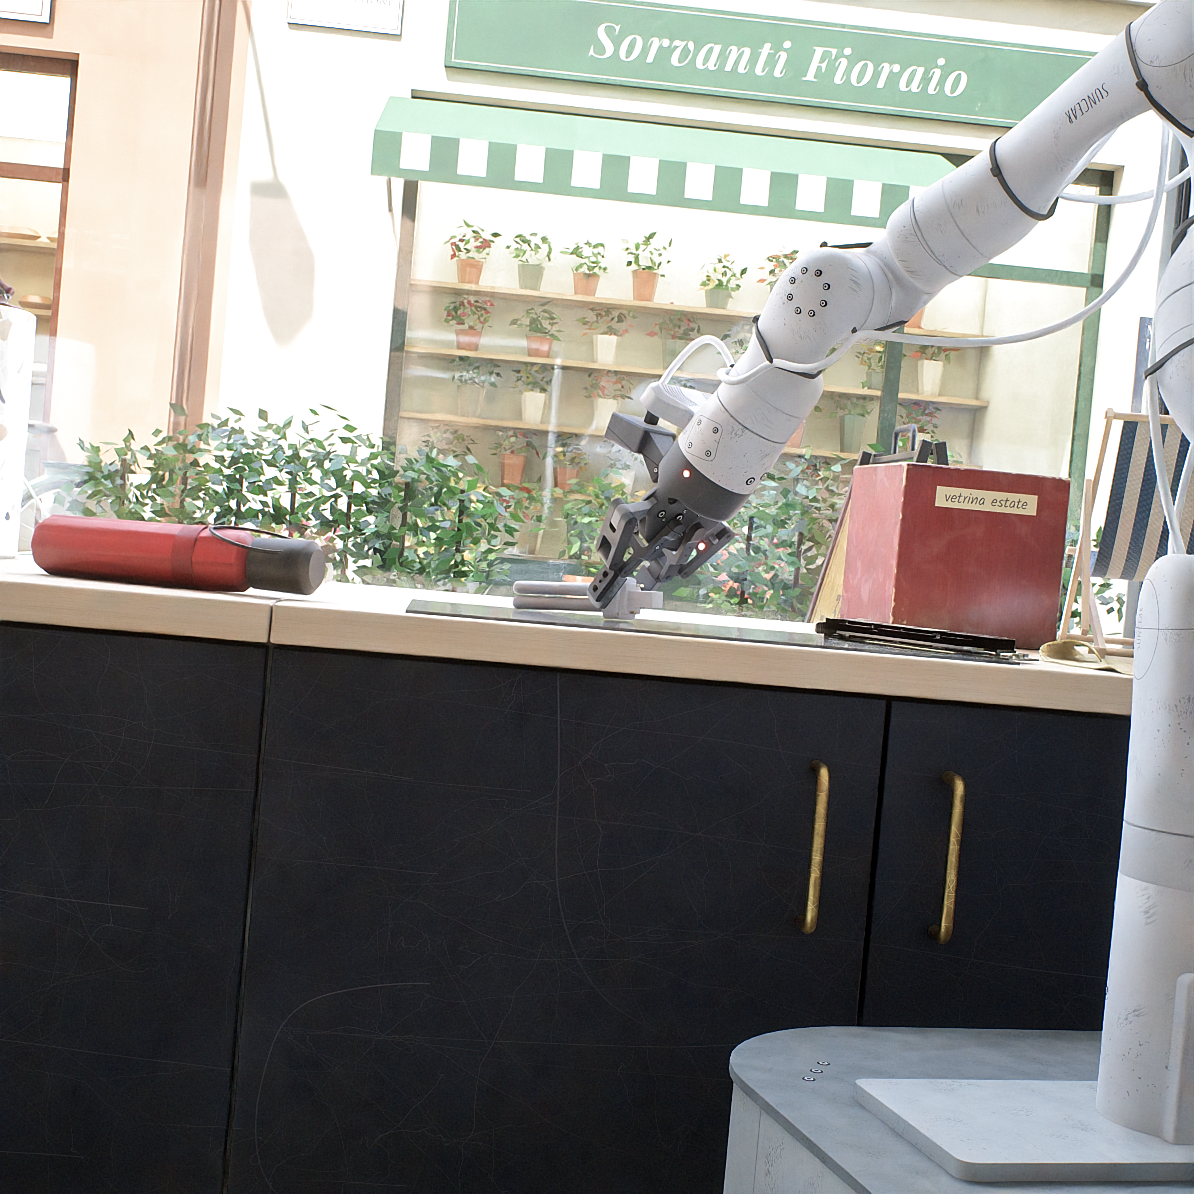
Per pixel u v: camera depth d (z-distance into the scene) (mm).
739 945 1460
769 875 1460
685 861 1455
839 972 1467
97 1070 1427
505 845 1444
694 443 1502
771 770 1457
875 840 1476
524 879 1446
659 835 1453
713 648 1438
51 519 1551
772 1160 1103
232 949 1431
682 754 1452
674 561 1578
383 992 1441
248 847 1429
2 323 1799
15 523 1850
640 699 1448
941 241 1371
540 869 1447
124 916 1424
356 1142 1443
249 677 1425
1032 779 1473
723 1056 1462
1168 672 1070
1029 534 1841
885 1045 1266
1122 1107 1091
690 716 1451
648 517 1527
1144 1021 1082
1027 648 1846
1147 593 1102
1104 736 1476
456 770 1439
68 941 1422
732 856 1457
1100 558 1919
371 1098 1443
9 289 1831
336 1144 1442
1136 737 1107
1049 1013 1480
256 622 1412
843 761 1461
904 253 1387
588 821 1448
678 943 1457
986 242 1364
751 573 4065
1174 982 1072
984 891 1473
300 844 1432
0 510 1819
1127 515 1878
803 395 1466
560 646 1430
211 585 1513
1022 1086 1157
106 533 1529
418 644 1422
